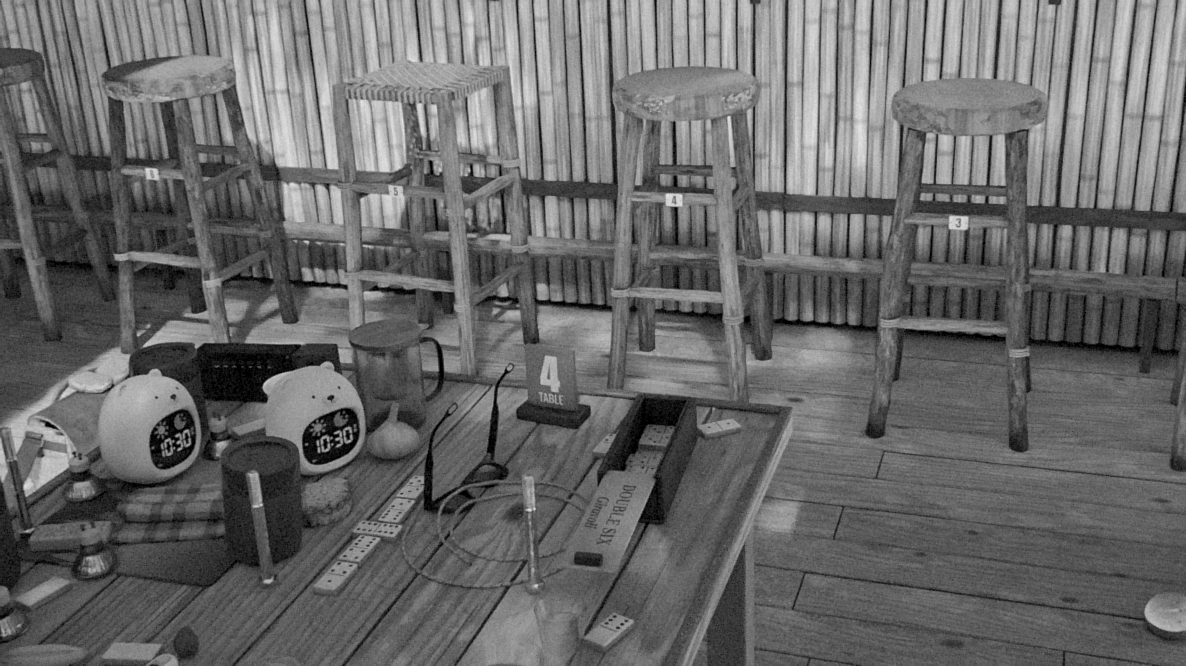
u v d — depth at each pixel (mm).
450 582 1473
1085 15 3451
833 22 3650
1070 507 3018
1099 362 3706
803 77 3759
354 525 1600
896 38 3610
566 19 3872
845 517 3014
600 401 1879
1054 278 3602
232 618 1436
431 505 1606
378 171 4227
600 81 3904
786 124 3822
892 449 3294
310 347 1893
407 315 4226
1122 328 3714
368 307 4306
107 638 1414
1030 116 3052
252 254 4046
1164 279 3540
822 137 3773
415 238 3989
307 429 1675
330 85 4179
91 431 3089
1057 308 3739
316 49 4143
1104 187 3593
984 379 3634
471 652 1362
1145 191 3561
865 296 3898
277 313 4287
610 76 3928
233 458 1504
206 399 1940
